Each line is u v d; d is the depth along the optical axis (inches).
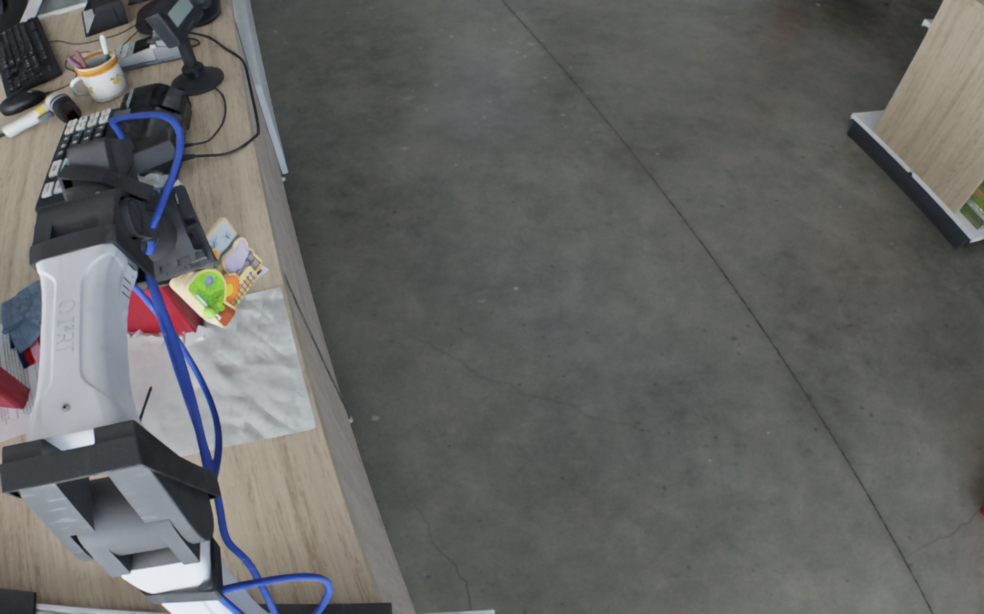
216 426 22.84
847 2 137.29
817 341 80.14
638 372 77.41
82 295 16.28
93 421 14.11
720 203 93.79
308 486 31.59
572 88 109.21
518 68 112.50
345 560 29.47
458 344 79.35
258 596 28.23
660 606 61.49
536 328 80.80
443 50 115.82
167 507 14.79
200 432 18.57
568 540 65.74
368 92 107.96
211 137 46.20
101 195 18.43
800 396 75.57
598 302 83.16
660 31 122.06
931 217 93.02
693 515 67.22
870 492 68.20
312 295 83.22
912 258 88.77
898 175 96.91
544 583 63.05
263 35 120.15
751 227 91.19
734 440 72.32
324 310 81.91
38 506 13.78
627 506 67.90
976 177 81.70
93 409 14.29
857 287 85.34
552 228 90.19
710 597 61.90
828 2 136.18
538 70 112.24
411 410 74.24
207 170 44.54
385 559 48.51
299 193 93.71
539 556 64.72
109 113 46.31
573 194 94.05
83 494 14.82
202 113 48.46
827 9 133.76
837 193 96.08
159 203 21.26
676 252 88.14
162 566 16.07
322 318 81.22
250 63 83.64
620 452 71.54
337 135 101.26
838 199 95.30
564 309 82.47
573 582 63.10
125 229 18.81
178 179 44.05
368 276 85.05
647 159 98.87
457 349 78.95
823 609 60.54
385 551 51.61
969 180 83.16
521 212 91.82
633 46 118.12
